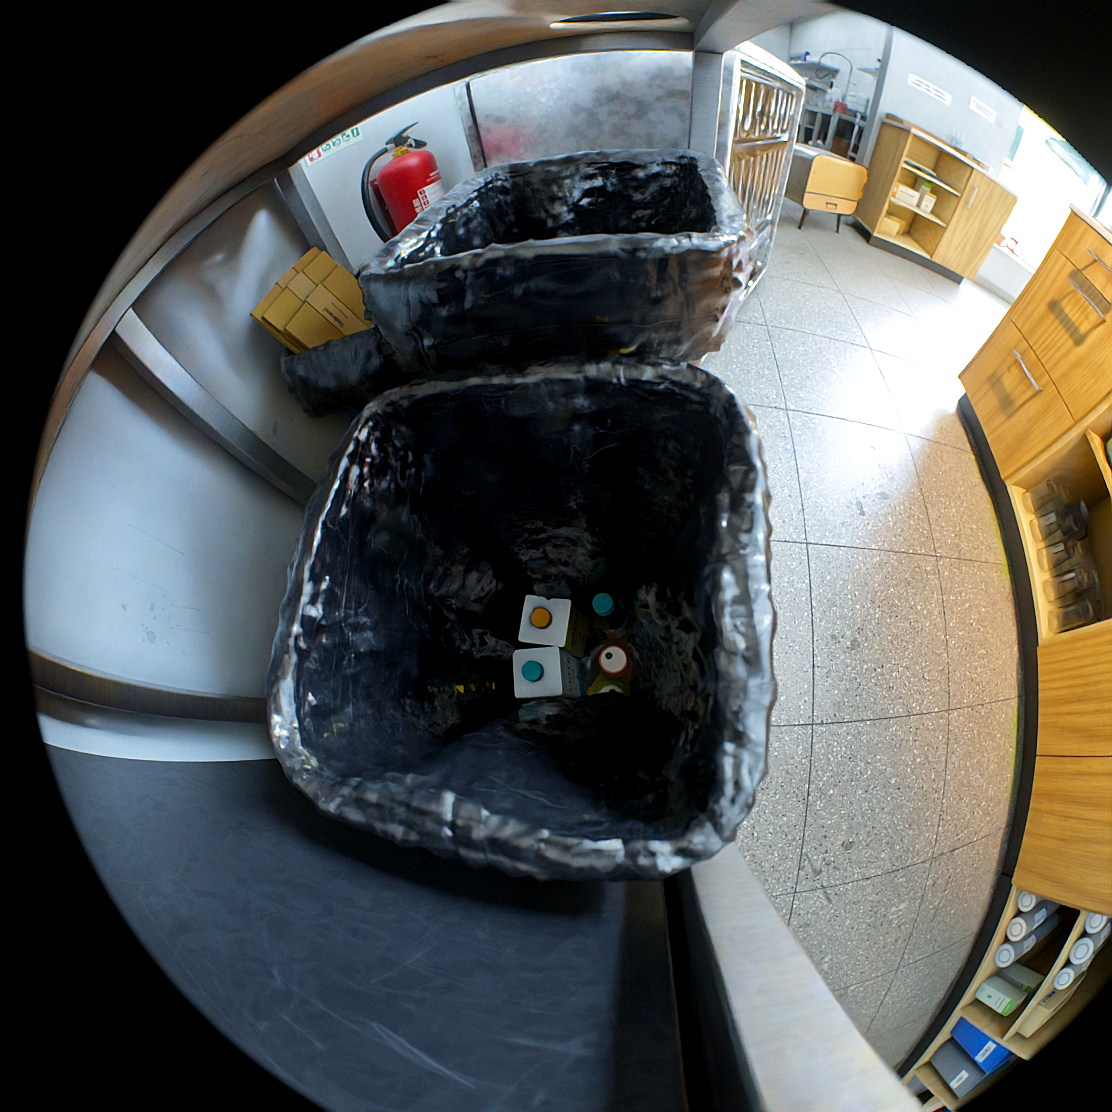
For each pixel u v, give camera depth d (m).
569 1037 0.075
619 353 0.285
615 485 0.378
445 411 0.280
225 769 0.206
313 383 0.384
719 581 0.210
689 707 0.280
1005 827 0.585
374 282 0.187
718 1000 0.076
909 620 0.764
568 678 0.594
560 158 0.291
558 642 0.564
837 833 0.638
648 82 0.212
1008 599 0.771
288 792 0.242
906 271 1.279
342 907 0.121
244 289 0.241
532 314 0.238
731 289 0.235
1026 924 0.316
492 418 0.289
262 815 0.173
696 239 0.185
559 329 0.257
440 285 0.196
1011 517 0.790
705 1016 0.082
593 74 0.198
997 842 0.574
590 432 0.297
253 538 0.441
